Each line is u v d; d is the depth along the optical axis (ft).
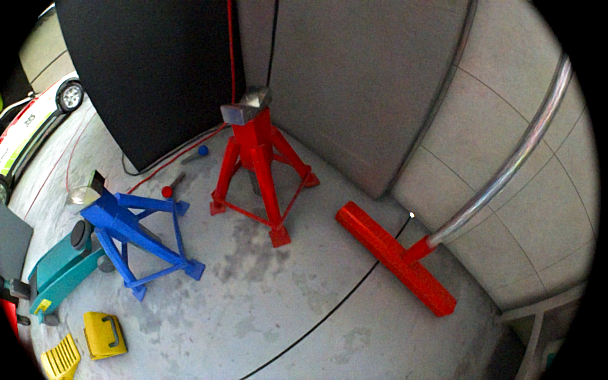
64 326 0.567
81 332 0.647
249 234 1.441
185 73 1.516
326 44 1.011
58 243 0.843
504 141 0.554
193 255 1.319
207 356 0.877
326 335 1.007
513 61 0.261
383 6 0.551
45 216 1.339
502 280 0.793
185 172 1.823
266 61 1.593
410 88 0.798
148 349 0.810
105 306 0.919
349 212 1.316
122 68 0.964
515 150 0.337
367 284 1.205
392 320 1.027
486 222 0.868
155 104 1.506
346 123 1.372
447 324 0.917
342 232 1.453
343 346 0.952
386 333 0.974
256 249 1.372
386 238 1.196
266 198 1.191
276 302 1.148
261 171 1.094
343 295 1.169
